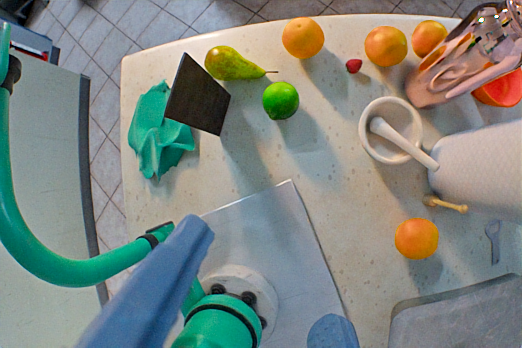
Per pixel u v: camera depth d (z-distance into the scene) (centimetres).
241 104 40.4
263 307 34.3
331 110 37.9
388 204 36.7
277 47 39.1
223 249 39.9
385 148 35.3
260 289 34.4
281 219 38.1
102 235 153.2
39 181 111.9
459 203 28.5
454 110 34.2
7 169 12.6
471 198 24.5
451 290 33.5
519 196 15.6
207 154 41.6
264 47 39.5
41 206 112.0
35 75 105.9
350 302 38.0
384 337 36.9
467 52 18.1
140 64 43.7
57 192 124.9
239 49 40.2
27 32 122.7
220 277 35.3
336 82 37.6
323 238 38.6
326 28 37.6
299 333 38.0
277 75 39.2
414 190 35.9
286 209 38.0
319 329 8.4
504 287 26.9
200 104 30.9
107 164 150.6
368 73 36.7
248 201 39.0
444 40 21.9
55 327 103.0
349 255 37.9
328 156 38.2
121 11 148.1
